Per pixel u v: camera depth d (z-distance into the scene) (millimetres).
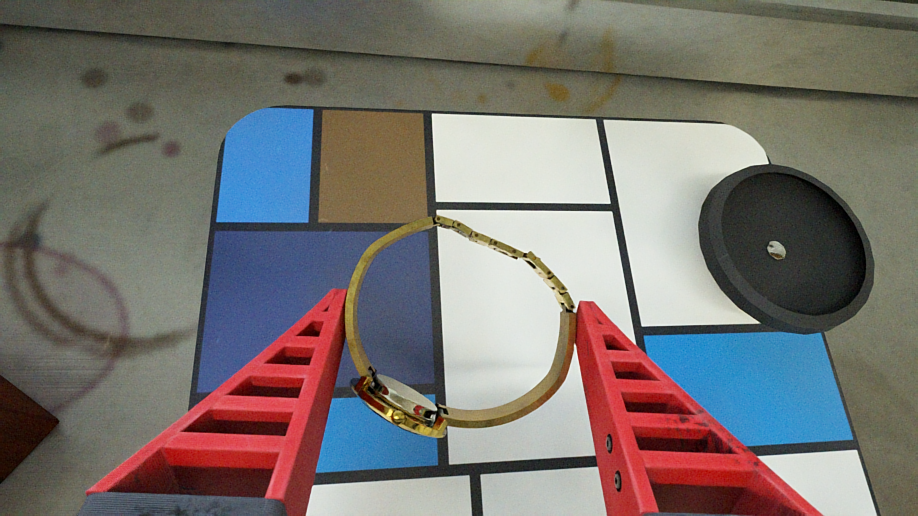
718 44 259
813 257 210
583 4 236
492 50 259
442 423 143
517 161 248
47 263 206
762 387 223
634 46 259
